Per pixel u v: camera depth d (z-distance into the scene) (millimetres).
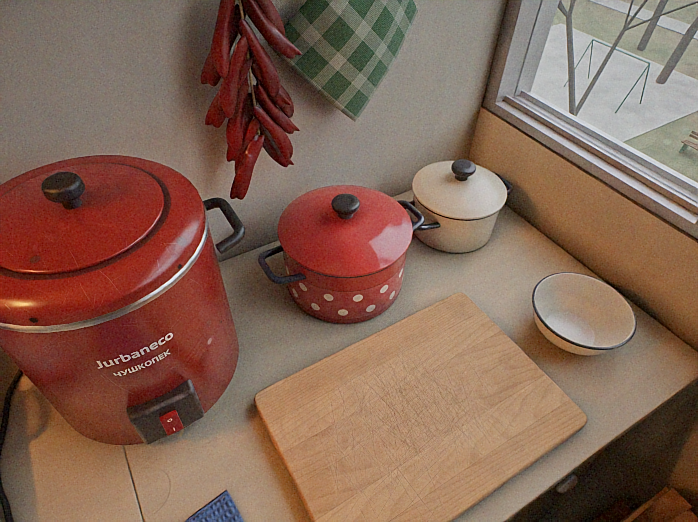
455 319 727
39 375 479
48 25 507
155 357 489
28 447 608
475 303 778
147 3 539
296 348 713
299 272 695
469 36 811
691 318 728
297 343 719
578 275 745
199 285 498
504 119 906
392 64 727
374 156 871
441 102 874
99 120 589
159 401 528
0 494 565
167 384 527
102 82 565
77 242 435
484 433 605
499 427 611
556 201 862
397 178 942
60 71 537
